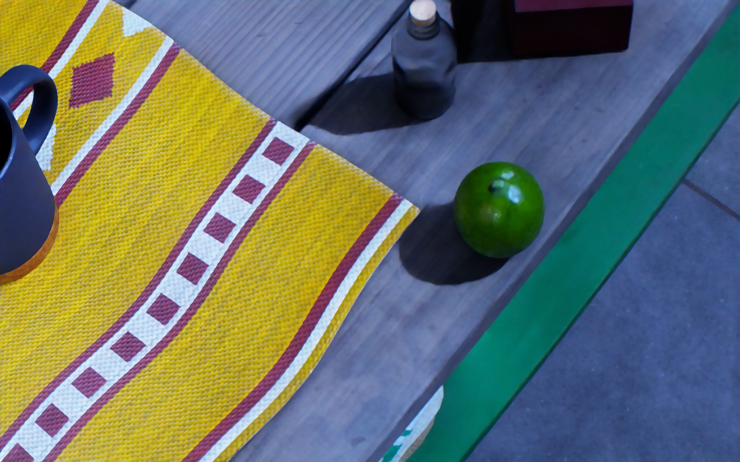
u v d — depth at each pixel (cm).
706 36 88.0
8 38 100.4
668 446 145.9
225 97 93.9
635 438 147.3
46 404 88.6
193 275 89.6
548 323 134.9
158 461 85.1
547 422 150.7
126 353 88.6
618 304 153.7
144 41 97.2
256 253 89.0
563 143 86.9
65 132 96.1
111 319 89.8
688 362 148.9
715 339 149.0
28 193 86.4
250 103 93.2
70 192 94.2
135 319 89.4
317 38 94.4
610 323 153.1
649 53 87.7
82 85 97.3
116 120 95.5
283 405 84.7
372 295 86.2
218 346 87.2
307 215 89.0
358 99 91.8
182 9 98.1
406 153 89.4
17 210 86.0
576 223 138.1
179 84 95.2
